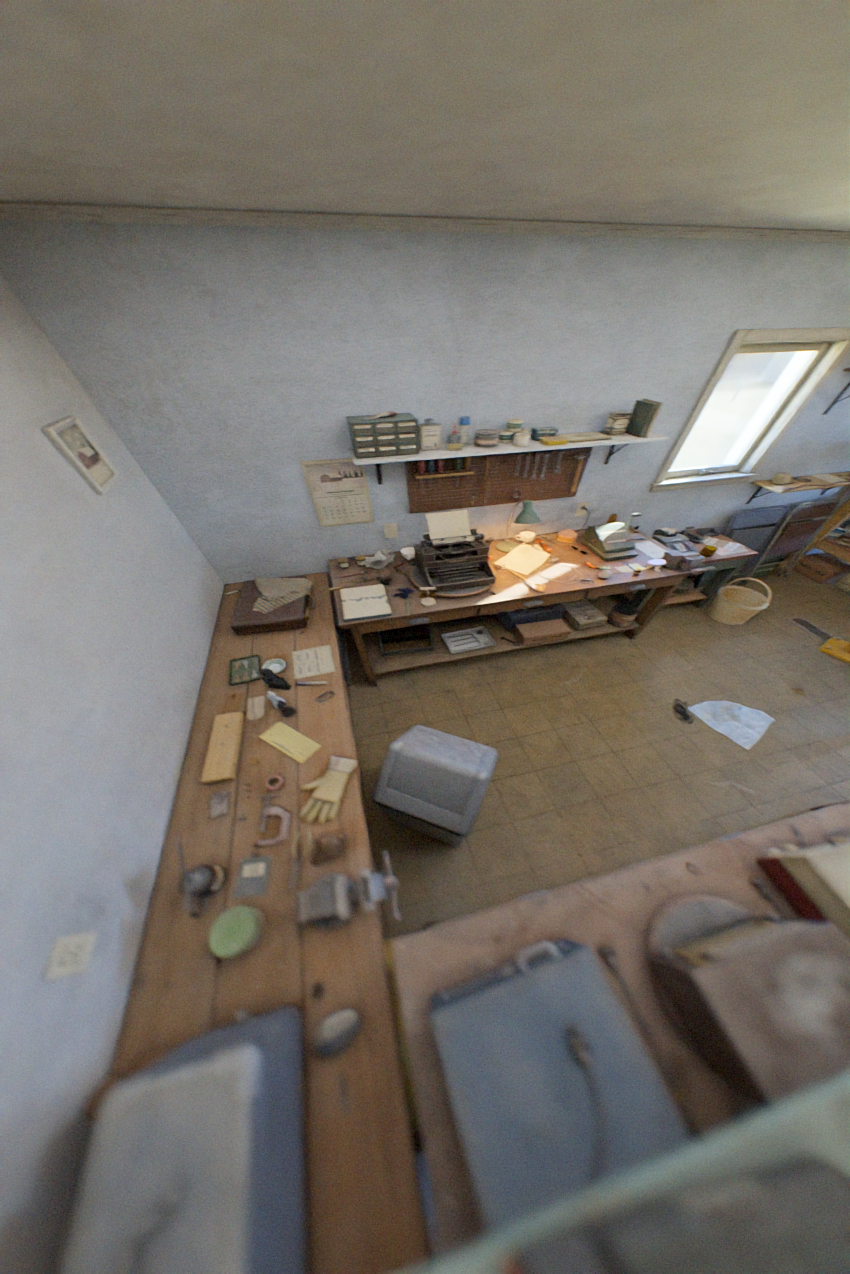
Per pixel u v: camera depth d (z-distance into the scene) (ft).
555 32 1.298
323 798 3.873
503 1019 2.188
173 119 1.852
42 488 3.312
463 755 4.240
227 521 6.091
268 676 4.878
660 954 2.550
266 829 3.715
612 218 3.935
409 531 7.127
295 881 3.373
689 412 6.395
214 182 2.742
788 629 9.162
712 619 9.480
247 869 3.439
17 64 1.436
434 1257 2.373
